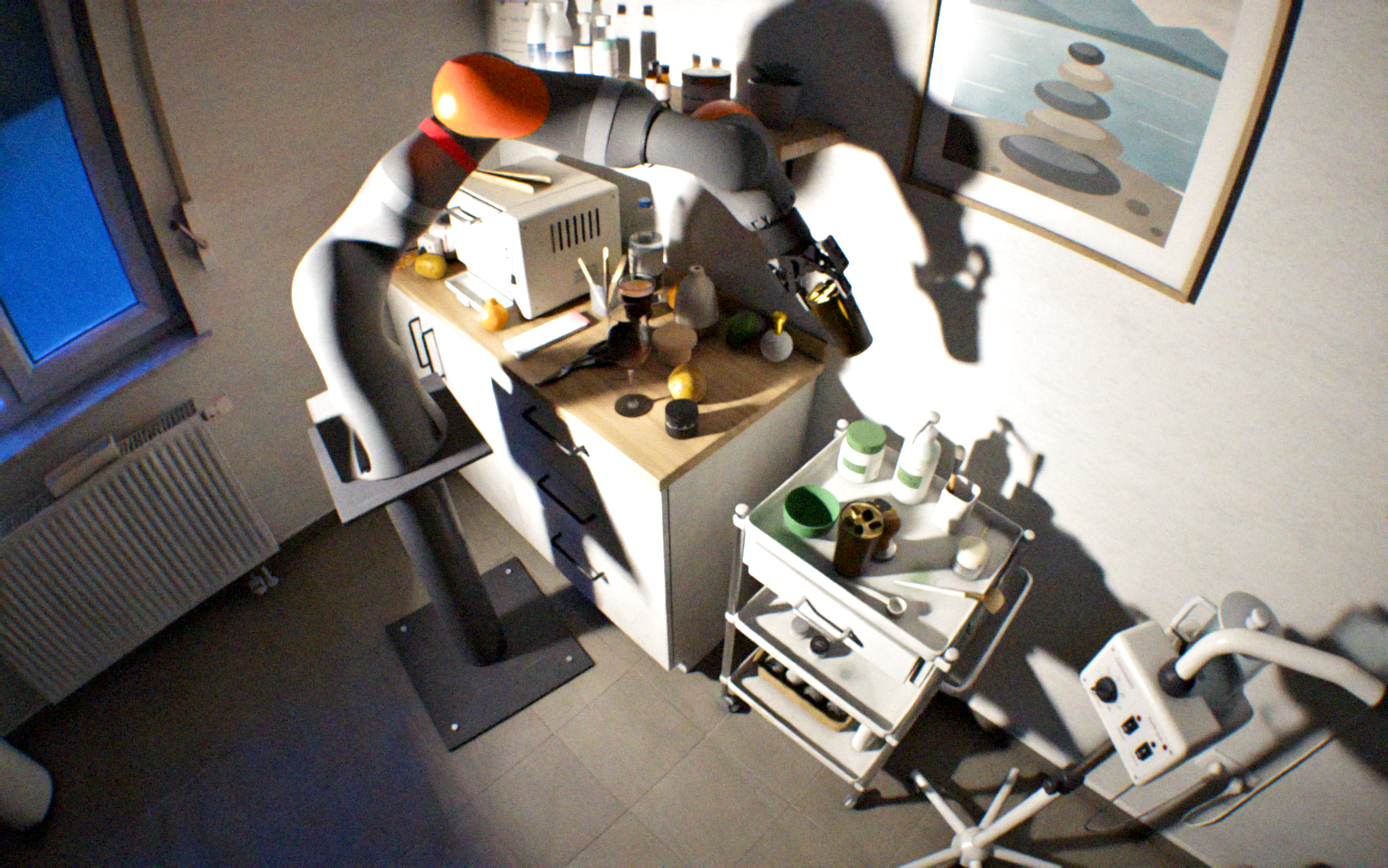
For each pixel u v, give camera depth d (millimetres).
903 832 1462
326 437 1095
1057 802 1488
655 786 1556
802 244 983
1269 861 1078
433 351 1778
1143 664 720
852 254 1250
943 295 1150
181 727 1497
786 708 1572
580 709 1711
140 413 1409
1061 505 1175
